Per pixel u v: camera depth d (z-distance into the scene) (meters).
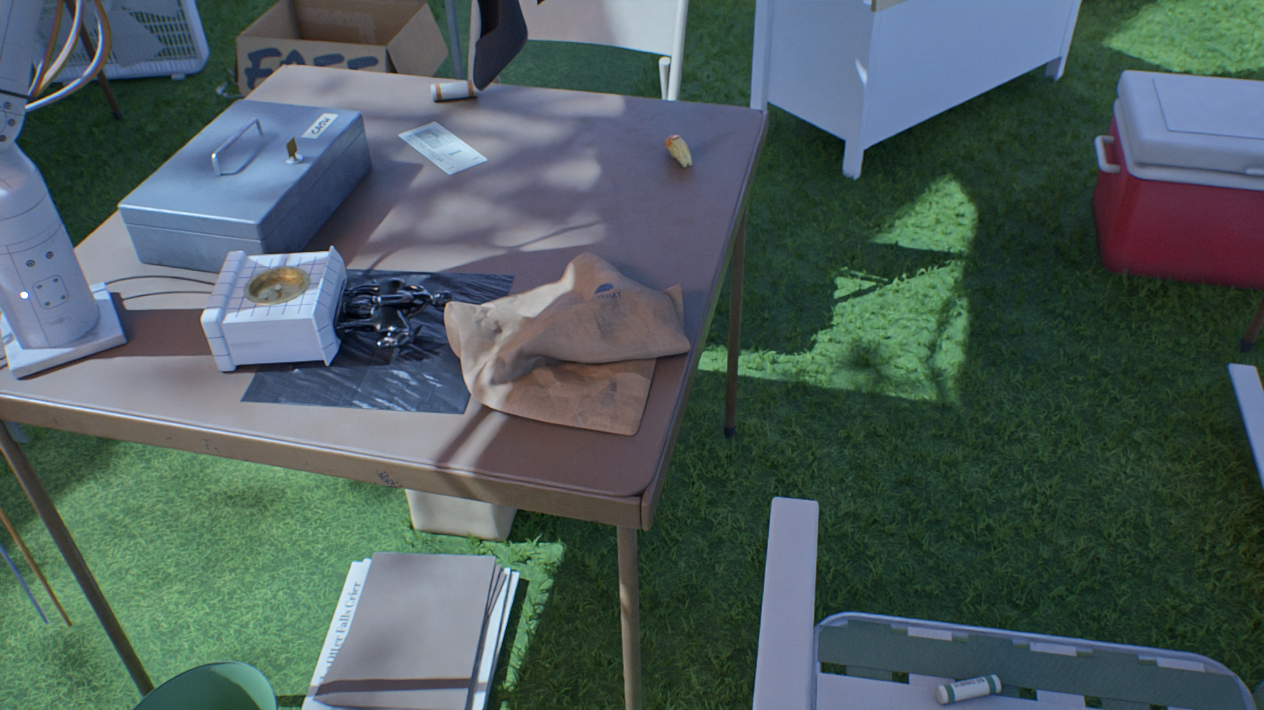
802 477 2.032
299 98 1.743
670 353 1.207
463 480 1.095
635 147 1.599
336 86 1.776
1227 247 2.409
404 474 1.111
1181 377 2.217
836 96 2.834
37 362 1.208
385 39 3.340
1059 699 1.207
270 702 1.410
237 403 1.171
